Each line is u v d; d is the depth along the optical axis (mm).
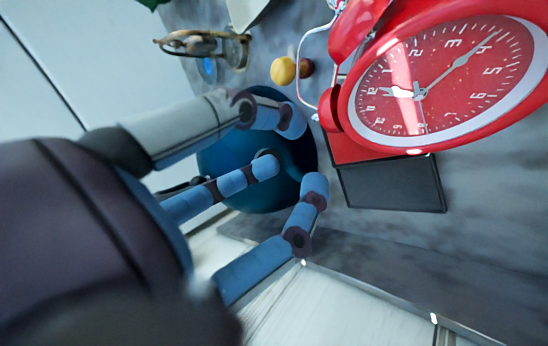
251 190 309
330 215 373
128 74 496
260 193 314
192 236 591
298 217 121
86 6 466
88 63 458
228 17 355
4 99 399
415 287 246
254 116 103
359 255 306
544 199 213
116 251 52
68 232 52
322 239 362
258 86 357
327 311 262
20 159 57
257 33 329
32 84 415
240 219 549
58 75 433
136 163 72
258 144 291
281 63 243
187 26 431
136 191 67
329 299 275
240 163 293
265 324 272
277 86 339
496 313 214
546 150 201
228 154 296
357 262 295
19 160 57
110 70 477
